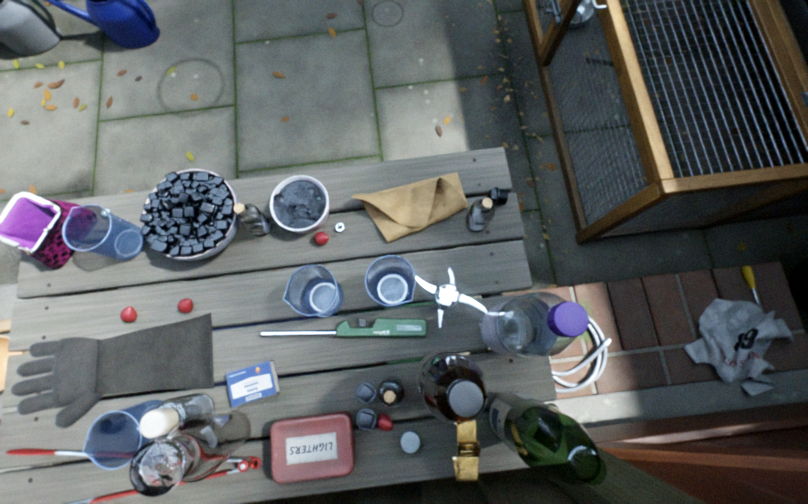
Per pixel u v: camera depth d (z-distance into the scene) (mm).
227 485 603
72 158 1557
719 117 1532
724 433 901
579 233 1394
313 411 625
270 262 685
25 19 1553
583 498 531
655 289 1222
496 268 673
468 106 1570
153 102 1609
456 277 671
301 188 680
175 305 671
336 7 1700
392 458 606
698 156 1496
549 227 1443
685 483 683
